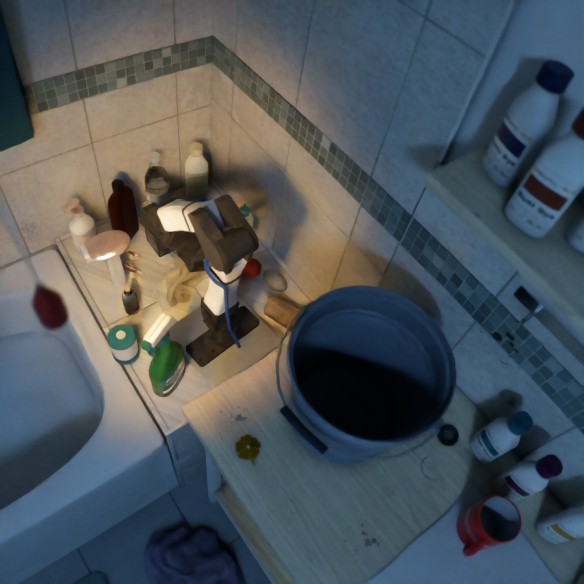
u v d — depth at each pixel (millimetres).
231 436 884
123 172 1358
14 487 1373
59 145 1161
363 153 944
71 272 1329
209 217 906
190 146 1360
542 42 574
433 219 867
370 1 756
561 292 527
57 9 915
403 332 858
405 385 890
